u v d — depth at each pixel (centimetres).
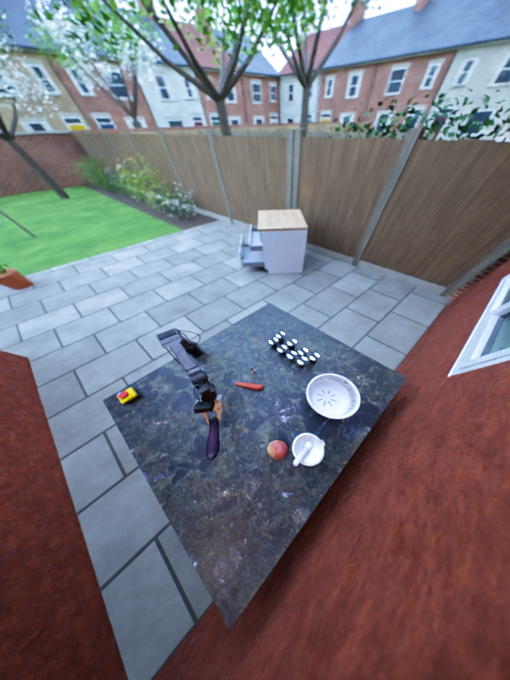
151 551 106.2
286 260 275.4
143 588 97.8
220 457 81.4
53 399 166.8
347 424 89.3
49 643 75.3
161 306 249.4
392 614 35.6
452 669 25.8
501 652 24.0
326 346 120.3
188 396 99.9
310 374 107.3
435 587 33.9
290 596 58.7
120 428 90.0
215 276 295.9
